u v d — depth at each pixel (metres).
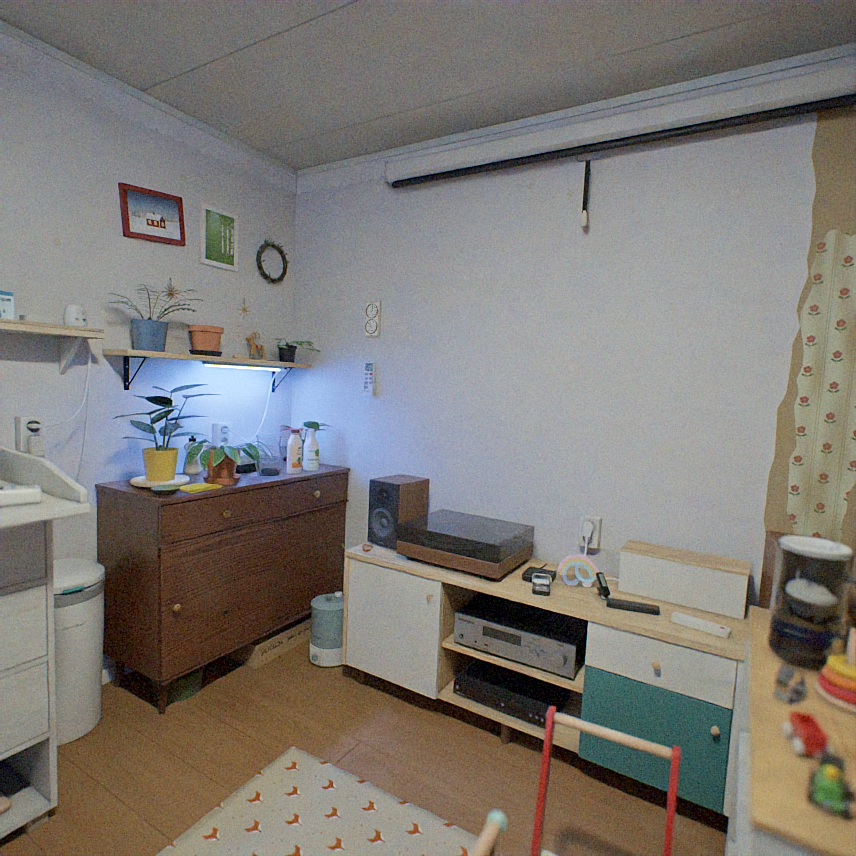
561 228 2.024
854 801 0.702
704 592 1.654
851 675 0.908
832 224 1.602
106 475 2.018
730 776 1.430
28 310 1.757
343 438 2.634
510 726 1.783
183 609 1.872
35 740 1.372
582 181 1.974
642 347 1.897
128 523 1.879
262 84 1.918
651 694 1.524
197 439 2.340
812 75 1.531
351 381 2.589
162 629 1.810
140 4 1.529
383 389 2.493
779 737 0.828
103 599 1.823
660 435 1.881
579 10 1.471
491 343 2.197
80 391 1.914
